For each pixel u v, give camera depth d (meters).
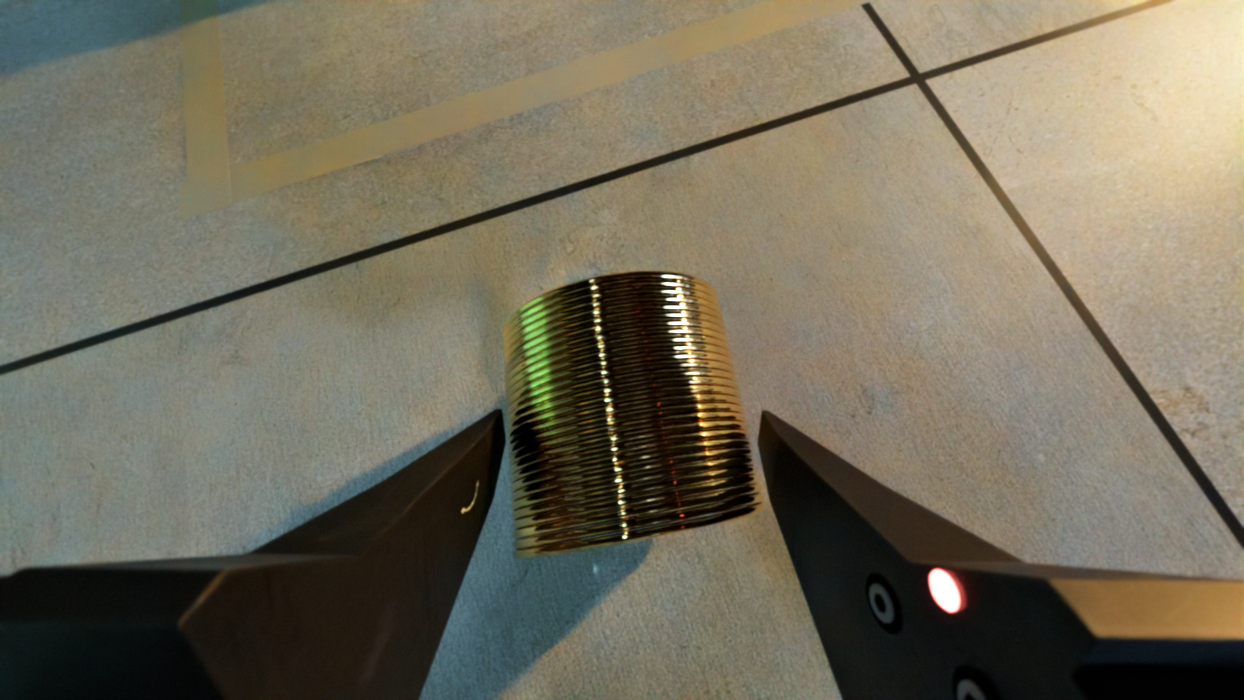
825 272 0.188
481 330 0.188
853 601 0.083
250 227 0.208
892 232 0.192
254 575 0.053
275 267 0.201
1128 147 0.198
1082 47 0.215
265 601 0.055
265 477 0.174
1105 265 0.183
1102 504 0.157
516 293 0.192
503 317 0.189
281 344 0.190
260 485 0.173
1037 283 0.182
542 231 0.200
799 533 0.101
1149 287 0.179
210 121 0.228
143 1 0.257
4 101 0.239
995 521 0.157
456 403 0.179
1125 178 0.194
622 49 0.229
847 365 0.176
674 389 0.112
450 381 0.182
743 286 0.188
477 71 0.229
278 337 0.191
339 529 0.076
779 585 0.155
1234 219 0.186
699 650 0.150
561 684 0.149
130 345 0.193
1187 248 0.183
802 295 0.185
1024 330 0.176
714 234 0.195
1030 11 0.223
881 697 0.077
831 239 0.192
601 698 0.148
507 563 0.161
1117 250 0.184
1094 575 0.052
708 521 0.103
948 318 0.179
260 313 0.195
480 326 0.188
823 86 0.216
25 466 0.180
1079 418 0.166
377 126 0.222
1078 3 0.223
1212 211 0.187
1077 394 0.168
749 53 0.224
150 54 0.244
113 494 0.175
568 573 0.159
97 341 0.195
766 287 0.187
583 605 0.156
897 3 0.229
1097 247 0.185
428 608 0.090
